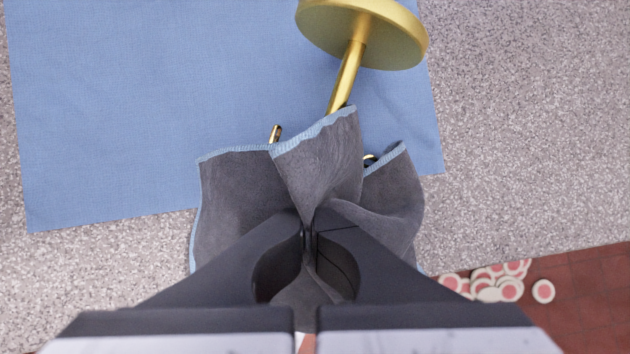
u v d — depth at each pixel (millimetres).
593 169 177
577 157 177
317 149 102
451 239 166
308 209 101
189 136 156
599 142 179
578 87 180
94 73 154
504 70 176
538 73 178
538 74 178
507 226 170
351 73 130
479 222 169
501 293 1058
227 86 160
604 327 1138
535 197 173
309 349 1034
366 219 122
